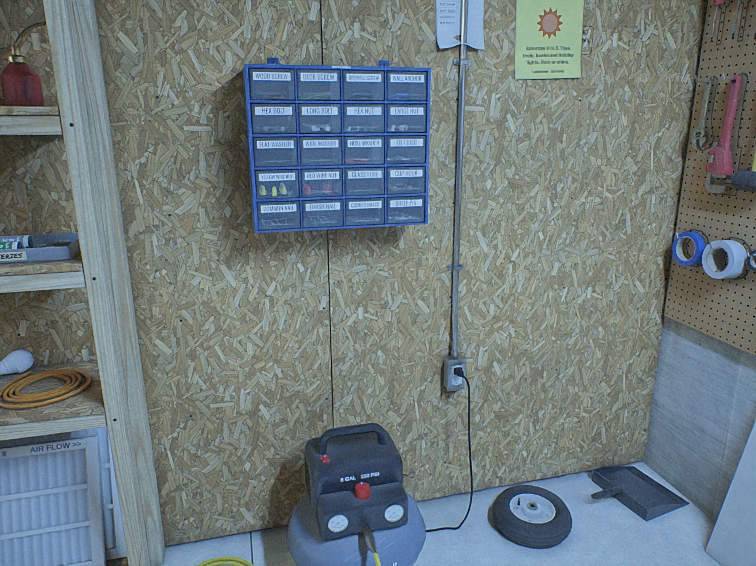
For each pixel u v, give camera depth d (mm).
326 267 1645
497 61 1616
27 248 1197
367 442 1608
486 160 1687
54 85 1351
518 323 1867
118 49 1365
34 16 1305
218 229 1538
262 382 1687
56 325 1494
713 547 1708
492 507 1936
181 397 1635
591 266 1882
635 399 2086
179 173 1474
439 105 1606
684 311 1897
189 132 1455
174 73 1410
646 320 2003
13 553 1475
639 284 1953
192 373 1625
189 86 1427
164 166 1461
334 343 1715
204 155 1479
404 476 1613
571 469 2095
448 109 1616
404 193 1497
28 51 1319
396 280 1713
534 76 1650
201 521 1756
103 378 1265
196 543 1776
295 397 1728
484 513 1907
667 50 1746
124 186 1449
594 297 1919
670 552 1732
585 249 1859
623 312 1967
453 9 1545
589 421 2057
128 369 1507
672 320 1985
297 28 1456
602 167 1795
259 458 1751
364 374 1769
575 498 1981
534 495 1899
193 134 1459
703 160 1775
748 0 1585
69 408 1277
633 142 1800
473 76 1609
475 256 1761
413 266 1716
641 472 2123
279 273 1614
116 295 1450
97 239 1187
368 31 1503
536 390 1958
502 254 1784
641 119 1786
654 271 1955
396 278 1711
